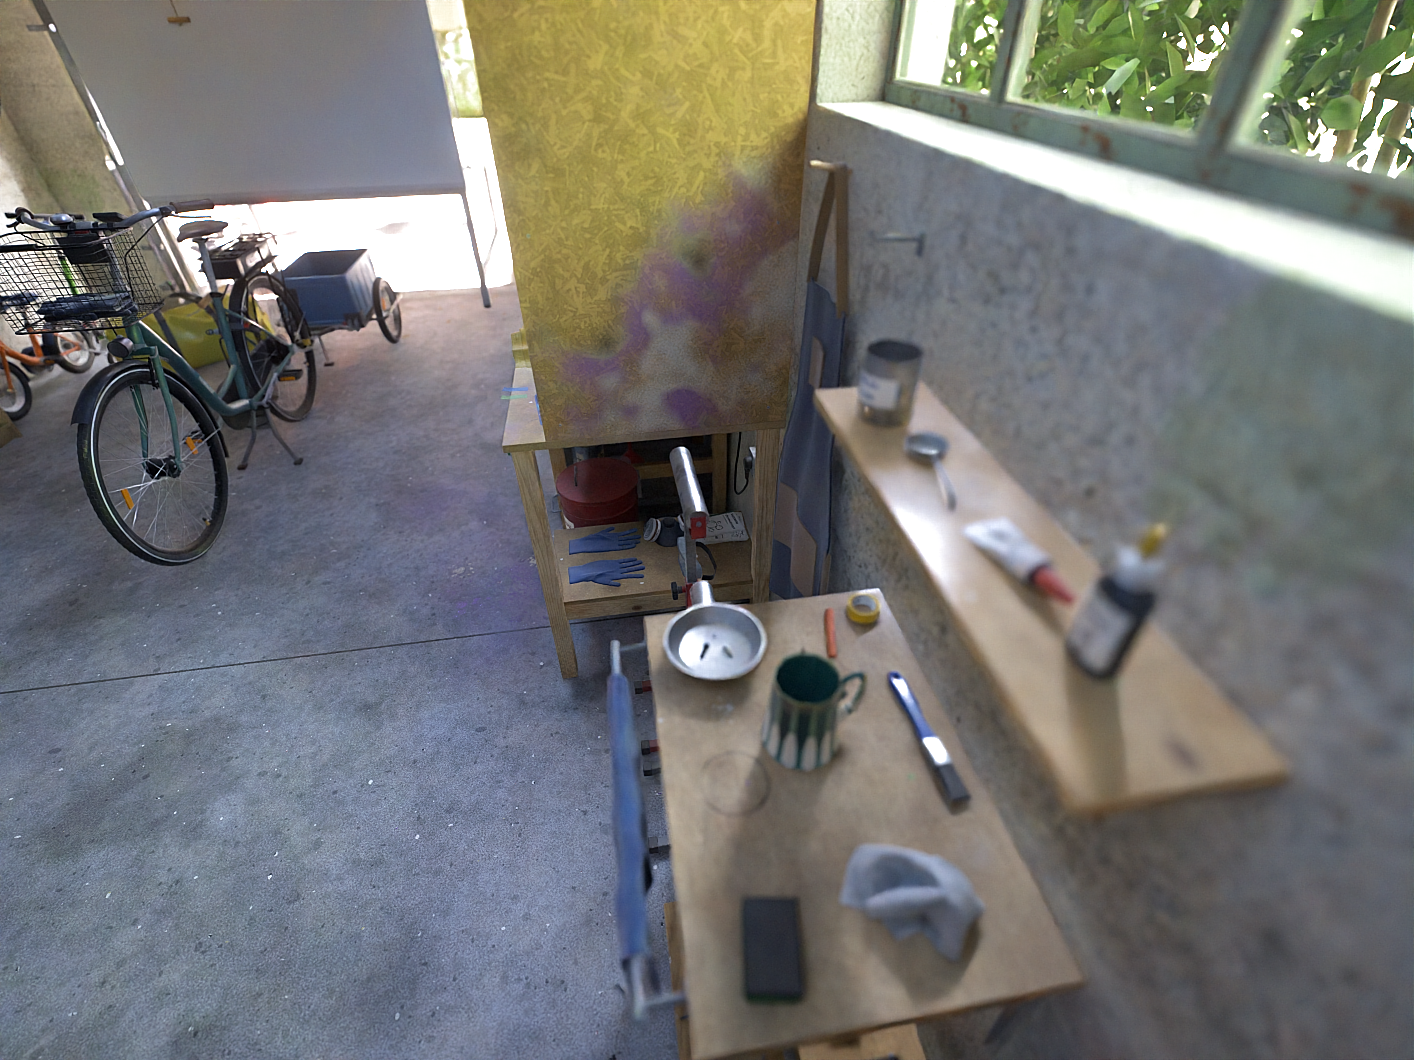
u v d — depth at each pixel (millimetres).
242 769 1807
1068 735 443
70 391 3687
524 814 1695
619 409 1501
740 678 959
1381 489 361
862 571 1195
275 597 2346
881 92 1187
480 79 1092
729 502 2653
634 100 1144
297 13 3555
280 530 2654
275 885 1563
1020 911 706
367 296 3969
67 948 1462
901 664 976
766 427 1592
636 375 1457
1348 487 377
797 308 1417
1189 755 430
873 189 974
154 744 1873
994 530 610
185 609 2303
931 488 675
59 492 2891
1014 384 676
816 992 650
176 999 1383
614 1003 1367
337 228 6516
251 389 2910
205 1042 1324
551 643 2157
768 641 1015
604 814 1692
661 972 1411
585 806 1710
